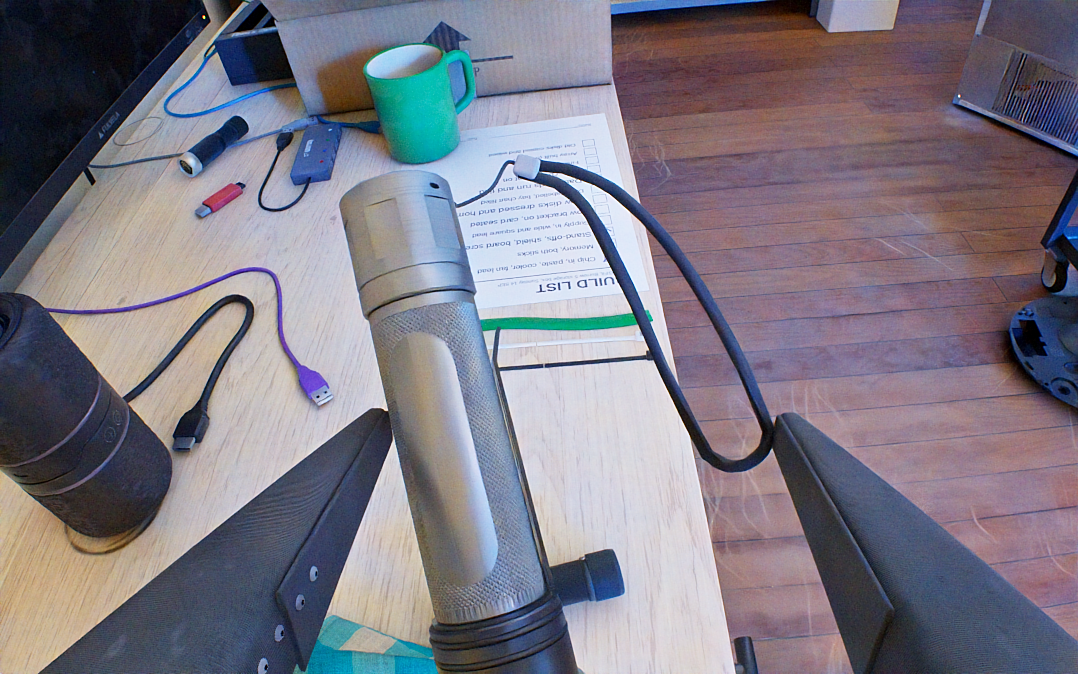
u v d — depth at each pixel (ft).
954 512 3.531
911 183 5.588
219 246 1.988
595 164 2.040
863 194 5.554
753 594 3.394
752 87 7.030
